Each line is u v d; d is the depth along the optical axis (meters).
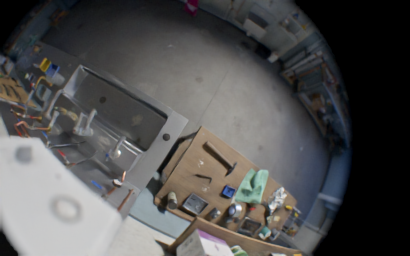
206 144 0.858
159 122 1.020
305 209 1.707
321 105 1.350
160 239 0.470
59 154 0.554
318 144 1.768
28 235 0.057
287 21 0.871
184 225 0.704
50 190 0.139
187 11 1.833
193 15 1.830
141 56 1.804
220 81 1.794
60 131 0.791
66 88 0.899
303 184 1.733
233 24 1.782
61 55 0.885
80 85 1.031
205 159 0.875
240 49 1.824
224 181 0.869
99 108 1.023
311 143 1.767
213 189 0.867
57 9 1.447
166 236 0.513
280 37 1.299
